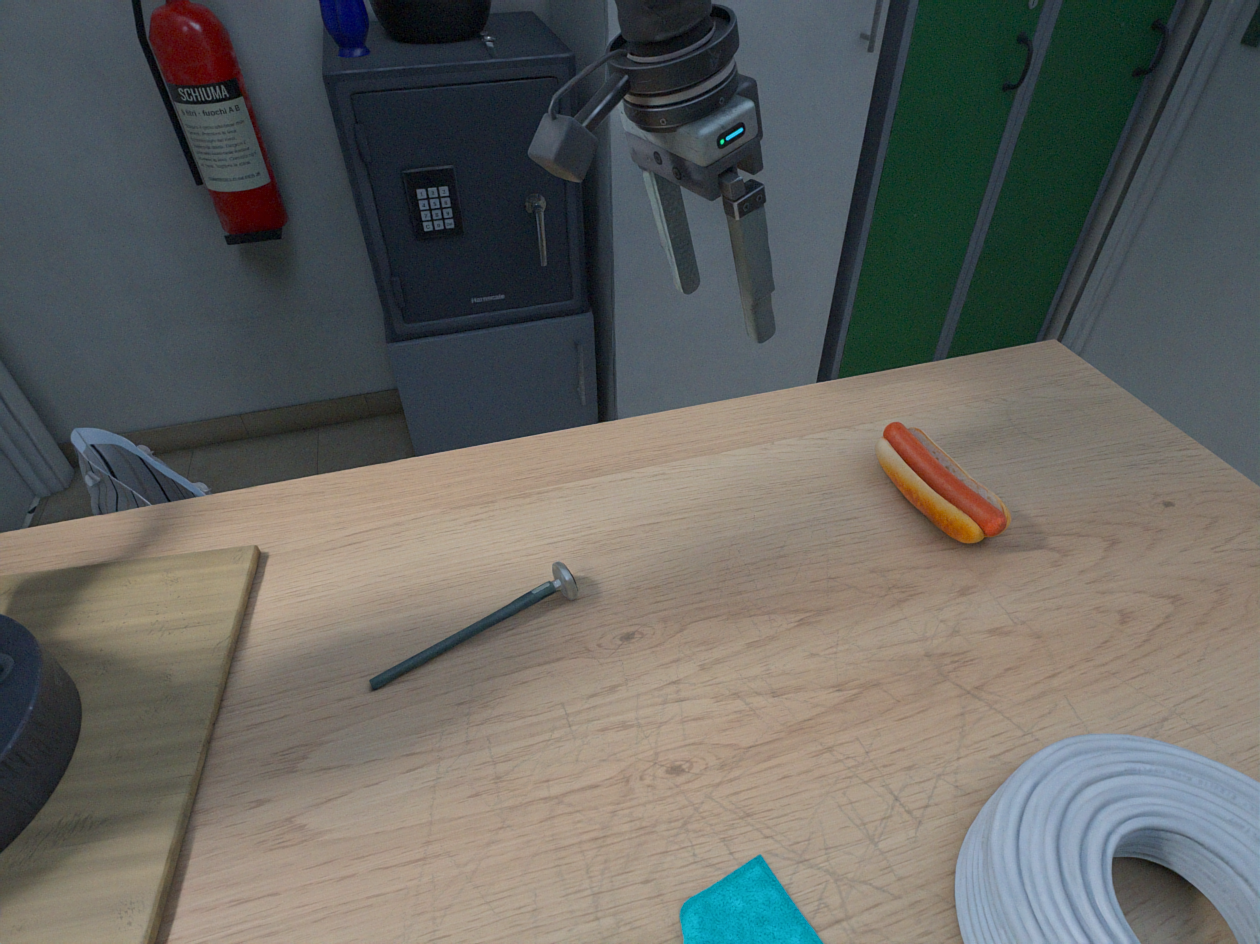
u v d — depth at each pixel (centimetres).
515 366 172.7
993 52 153.5
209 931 37.1
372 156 137.0
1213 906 37.5
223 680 47.0
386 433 212.7
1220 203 164.6
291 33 155.5
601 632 50.2
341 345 202.3
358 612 51.6
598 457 63.7
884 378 72.1
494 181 145.9
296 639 50.0
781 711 45.7
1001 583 53.0
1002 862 34.0
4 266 168.2
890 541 56.1
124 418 198.5
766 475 61.8
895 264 180.9
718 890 38.0
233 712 46.0
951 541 56.1
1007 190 176.3
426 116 135.3
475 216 149.2
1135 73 165.5
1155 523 57.3
